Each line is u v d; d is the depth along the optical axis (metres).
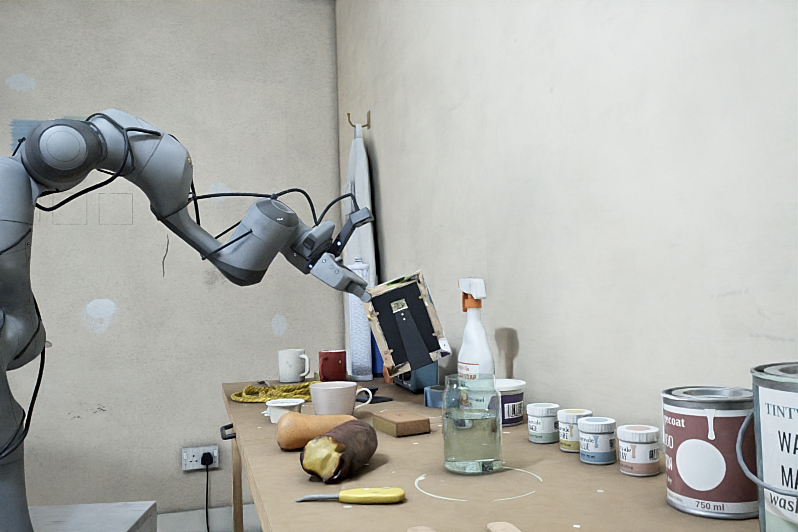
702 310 0.872
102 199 2.725
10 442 1.004
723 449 0.629
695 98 0.877
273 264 2.925
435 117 1.830
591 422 0.862
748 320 0.797
